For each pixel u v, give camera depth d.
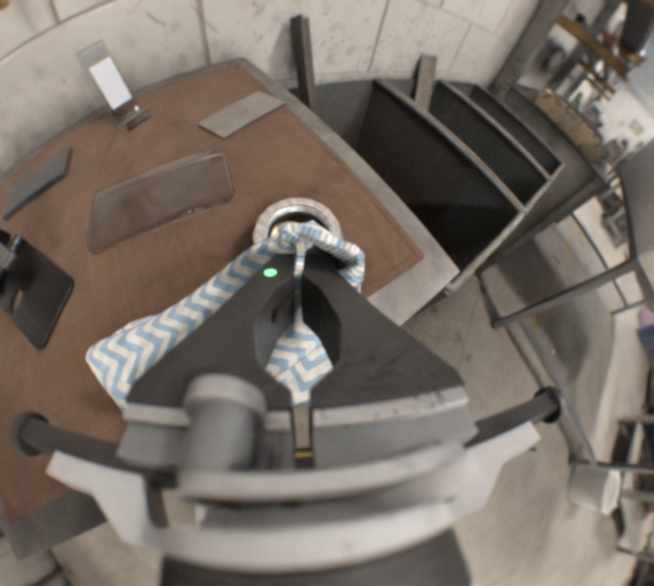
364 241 0.186
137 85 0.229
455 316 1.193
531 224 0.918
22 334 0.095
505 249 1.094
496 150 0.603
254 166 0.197
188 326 0.125
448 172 0.495
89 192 0.155
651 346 1.486
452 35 0.474
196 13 0.197
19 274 0.106
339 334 0.075
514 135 0.731
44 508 0.055
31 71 0.093
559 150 0.651
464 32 0.476
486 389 1.064
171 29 0.195
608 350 1.401
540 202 0.831
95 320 0.120
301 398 0.122
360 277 0.096
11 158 0.136
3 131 0.105
